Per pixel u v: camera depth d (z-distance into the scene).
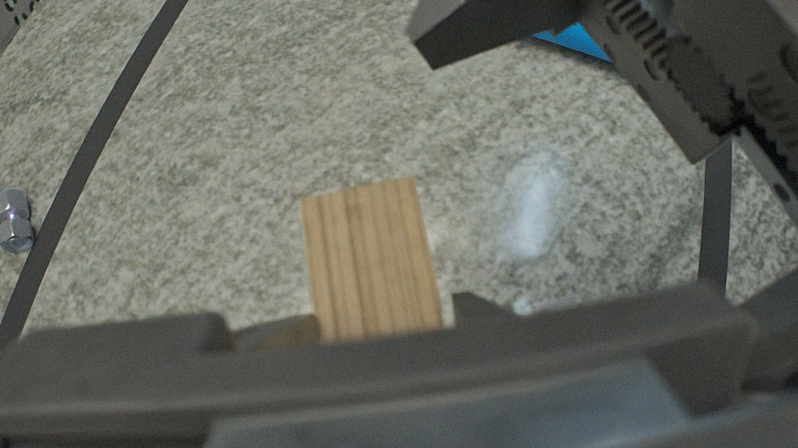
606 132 0.316
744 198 0.297
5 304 0.286
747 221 0.291
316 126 0.324
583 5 0.113
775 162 0.087
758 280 0.277
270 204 0.305
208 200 0.307
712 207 0.295
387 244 0.102
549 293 0.281
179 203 0.307
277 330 0.071
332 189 0.307
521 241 0.292
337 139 0.320
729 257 0.284
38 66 0.356
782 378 0.065
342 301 0.099
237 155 0.318
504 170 0.308
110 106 0.337
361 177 0.310
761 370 0.057
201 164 0.317
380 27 0.352
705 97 0.082
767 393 0.058
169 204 0.307
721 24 0.061
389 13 0.356
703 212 0.294
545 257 0.288
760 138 0.089
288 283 0.287
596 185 0.303
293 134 0.322
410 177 0.107
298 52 0.346
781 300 0.066
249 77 0.340
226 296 0.285
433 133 0.319
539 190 0.303
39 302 0.286
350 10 0.358
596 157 0.310
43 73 0.353
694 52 0.075
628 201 0.299
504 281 0.284
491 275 0.285
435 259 0.290
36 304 0.286
